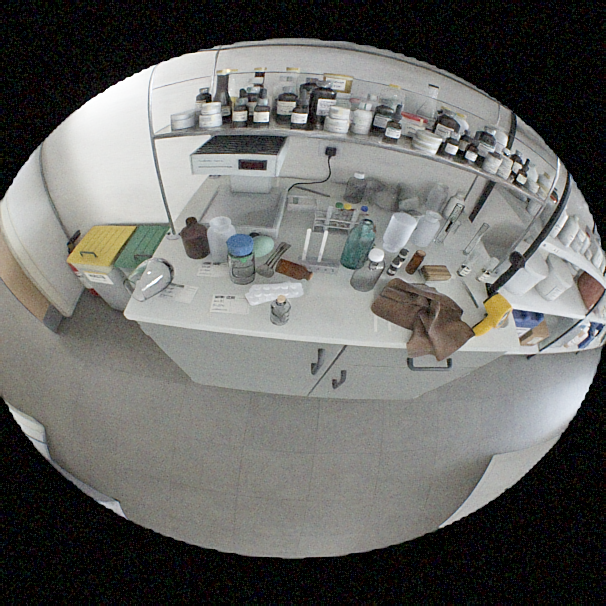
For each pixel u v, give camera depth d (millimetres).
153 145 490
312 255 763
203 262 721
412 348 627
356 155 909
